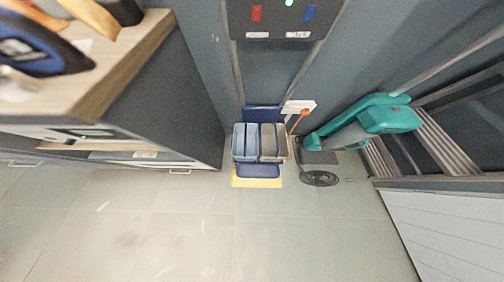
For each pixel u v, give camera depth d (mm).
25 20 116
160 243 705
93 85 149
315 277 627
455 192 511
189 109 397
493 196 433
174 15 303
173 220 760
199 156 492
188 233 726
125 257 677
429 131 501
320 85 517
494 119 435
